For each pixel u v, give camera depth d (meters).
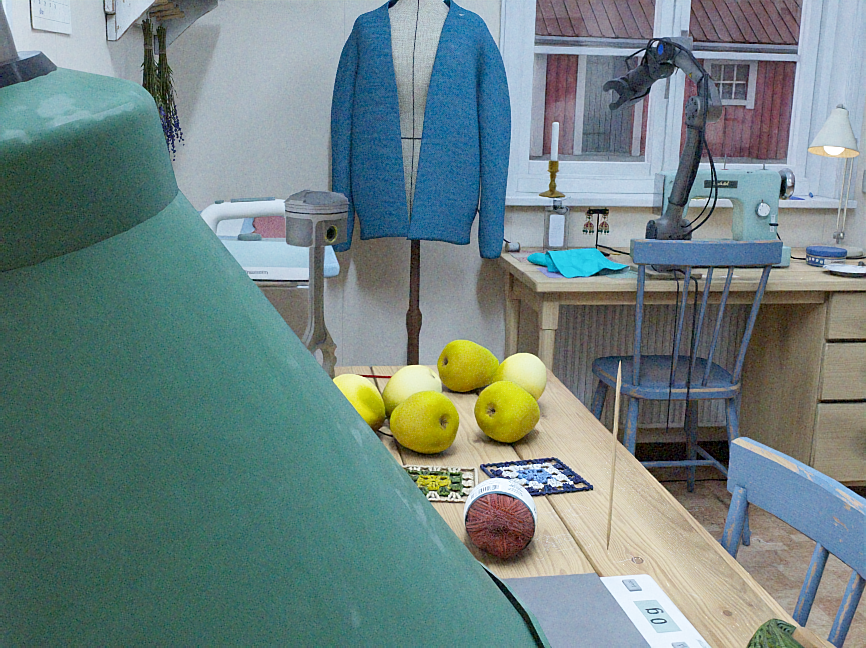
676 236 2.757
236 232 2.388
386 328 3.263
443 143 2.760
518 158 3.308
